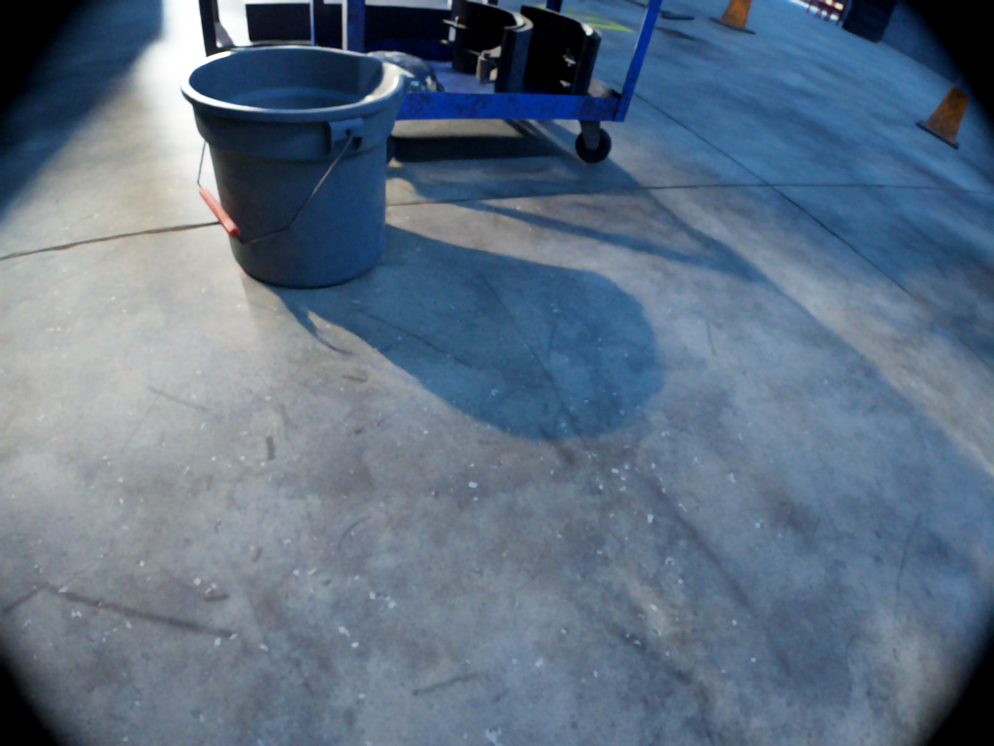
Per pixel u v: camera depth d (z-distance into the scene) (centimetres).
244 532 53.6
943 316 115.3
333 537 55.1
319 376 70.2
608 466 67.6
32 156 100.4
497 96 108.3
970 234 168.1
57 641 42.1
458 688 46.8
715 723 47.5
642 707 47.8
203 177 101.7
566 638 51.6
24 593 44.1
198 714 41.2
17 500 50.4
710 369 84.7
